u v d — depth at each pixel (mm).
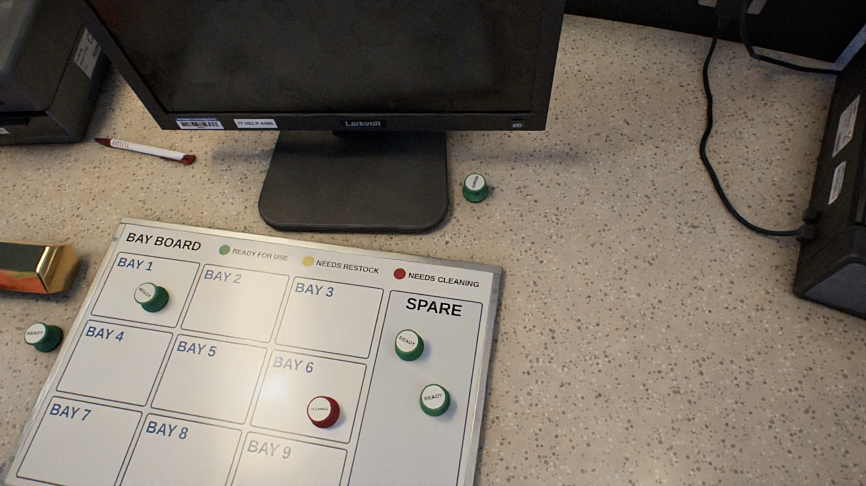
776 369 535
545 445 522
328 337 576
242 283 611
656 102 682
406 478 511
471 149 674
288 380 560
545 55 504
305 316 588
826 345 541
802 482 493
